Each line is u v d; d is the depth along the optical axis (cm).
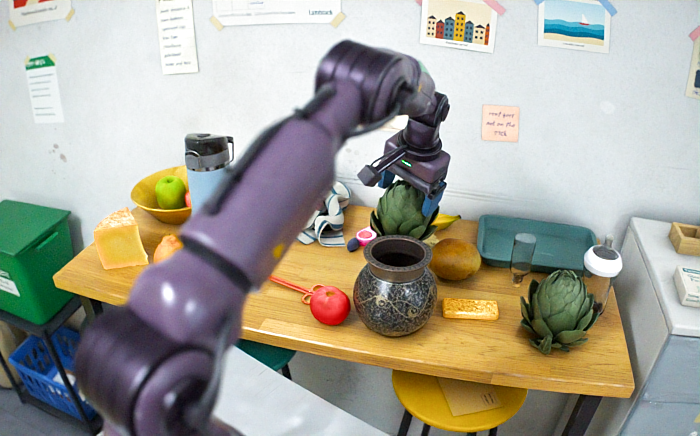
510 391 101.6
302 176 35.4
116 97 121.8
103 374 27.3
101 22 112.2
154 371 27.2
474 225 110.9
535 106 97.4
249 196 33.3
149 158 128.2
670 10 79.2
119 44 114.1
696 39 79.9
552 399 132.4
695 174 93.0
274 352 112.4
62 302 142.7
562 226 105.2
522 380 71.6
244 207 32.8
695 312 70.4
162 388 27.1
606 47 87.1
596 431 95.8
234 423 65.3
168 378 27.4
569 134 98.1
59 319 138.2
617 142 95.7
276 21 102.3
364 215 114.3
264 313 84.0
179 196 112.7
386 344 77.9
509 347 76.8
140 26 110.4
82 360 28.4
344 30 100.1
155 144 125.6
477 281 92.6
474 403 98.8
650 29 82.5
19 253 120.3
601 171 99.6
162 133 123.4
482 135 103.3
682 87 85.7
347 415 67.4
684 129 89.6
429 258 74.2
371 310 74.5
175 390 27.5
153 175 118.8
